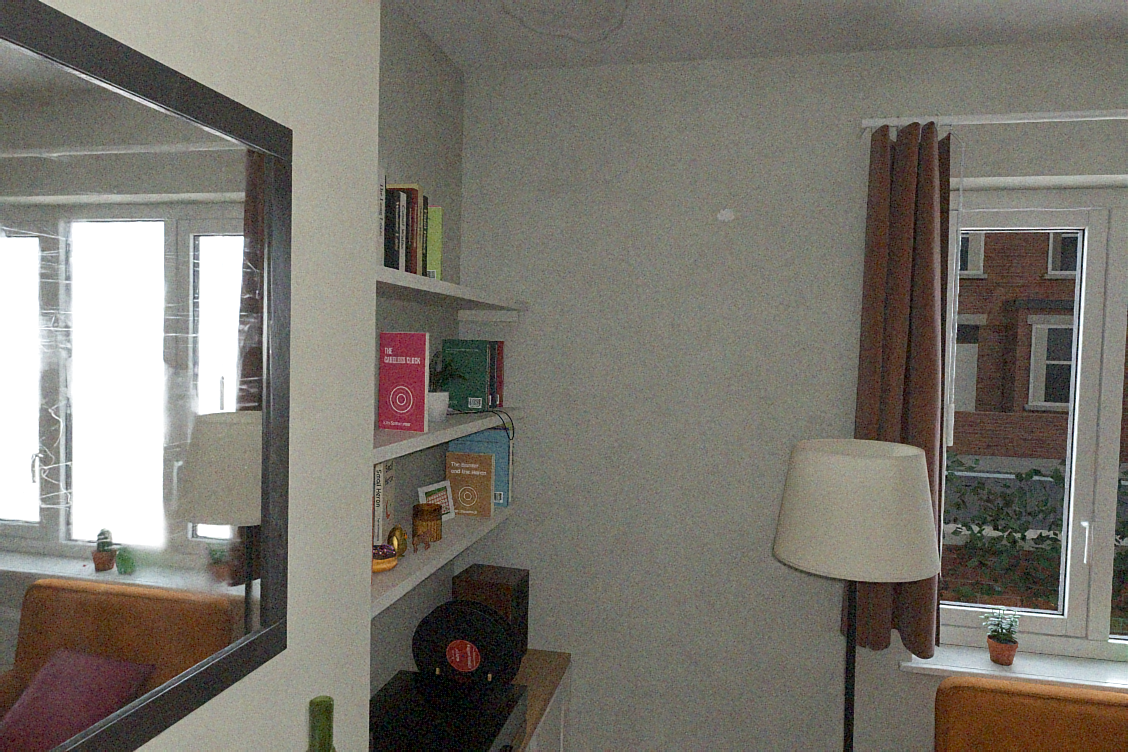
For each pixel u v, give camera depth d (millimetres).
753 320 2354
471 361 2307
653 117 2398
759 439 2363
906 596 2116
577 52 2323
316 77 980
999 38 2142
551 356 2495
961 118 2076
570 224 2466
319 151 993
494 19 2104
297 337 957
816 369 2320
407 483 2187
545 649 2534
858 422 2164
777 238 2331
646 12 2036
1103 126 2134
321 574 1035
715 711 2421
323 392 1024
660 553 2441
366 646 1174
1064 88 2151
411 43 2112
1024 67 2171
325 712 1058
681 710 2444
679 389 2410
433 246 1877
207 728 813
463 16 2090
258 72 861
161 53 716
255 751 900
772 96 2319
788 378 2338
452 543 1914
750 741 2401
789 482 1835
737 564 2390
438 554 1810
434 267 1878
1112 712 1964
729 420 2380
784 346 2337
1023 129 2177
